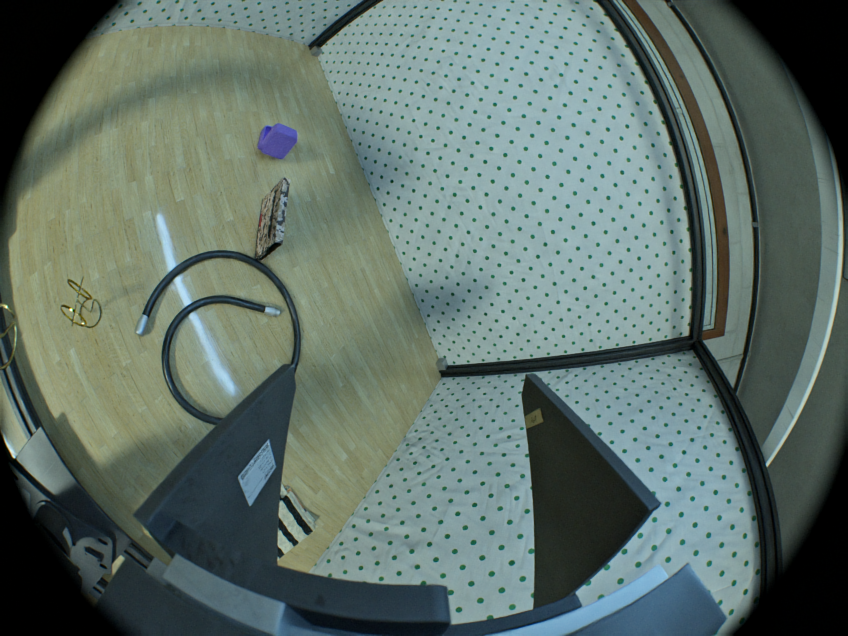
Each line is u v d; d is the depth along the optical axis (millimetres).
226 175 330
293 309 432
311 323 475
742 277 509
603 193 442
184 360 263
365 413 555
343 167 593
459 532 355
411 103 513
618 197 429
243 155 355
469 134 506
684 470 239
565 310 607
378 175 649
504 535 320
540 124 430
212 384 295
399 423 645
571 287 575
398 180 635
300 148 475
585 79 325
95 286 142
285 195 355
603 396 499
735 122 248
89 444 96
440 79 455
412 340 751
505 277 641
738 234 464
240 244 361
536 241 565
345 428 499
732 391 254
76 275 111
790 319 252
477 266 660
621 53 241
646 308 499
